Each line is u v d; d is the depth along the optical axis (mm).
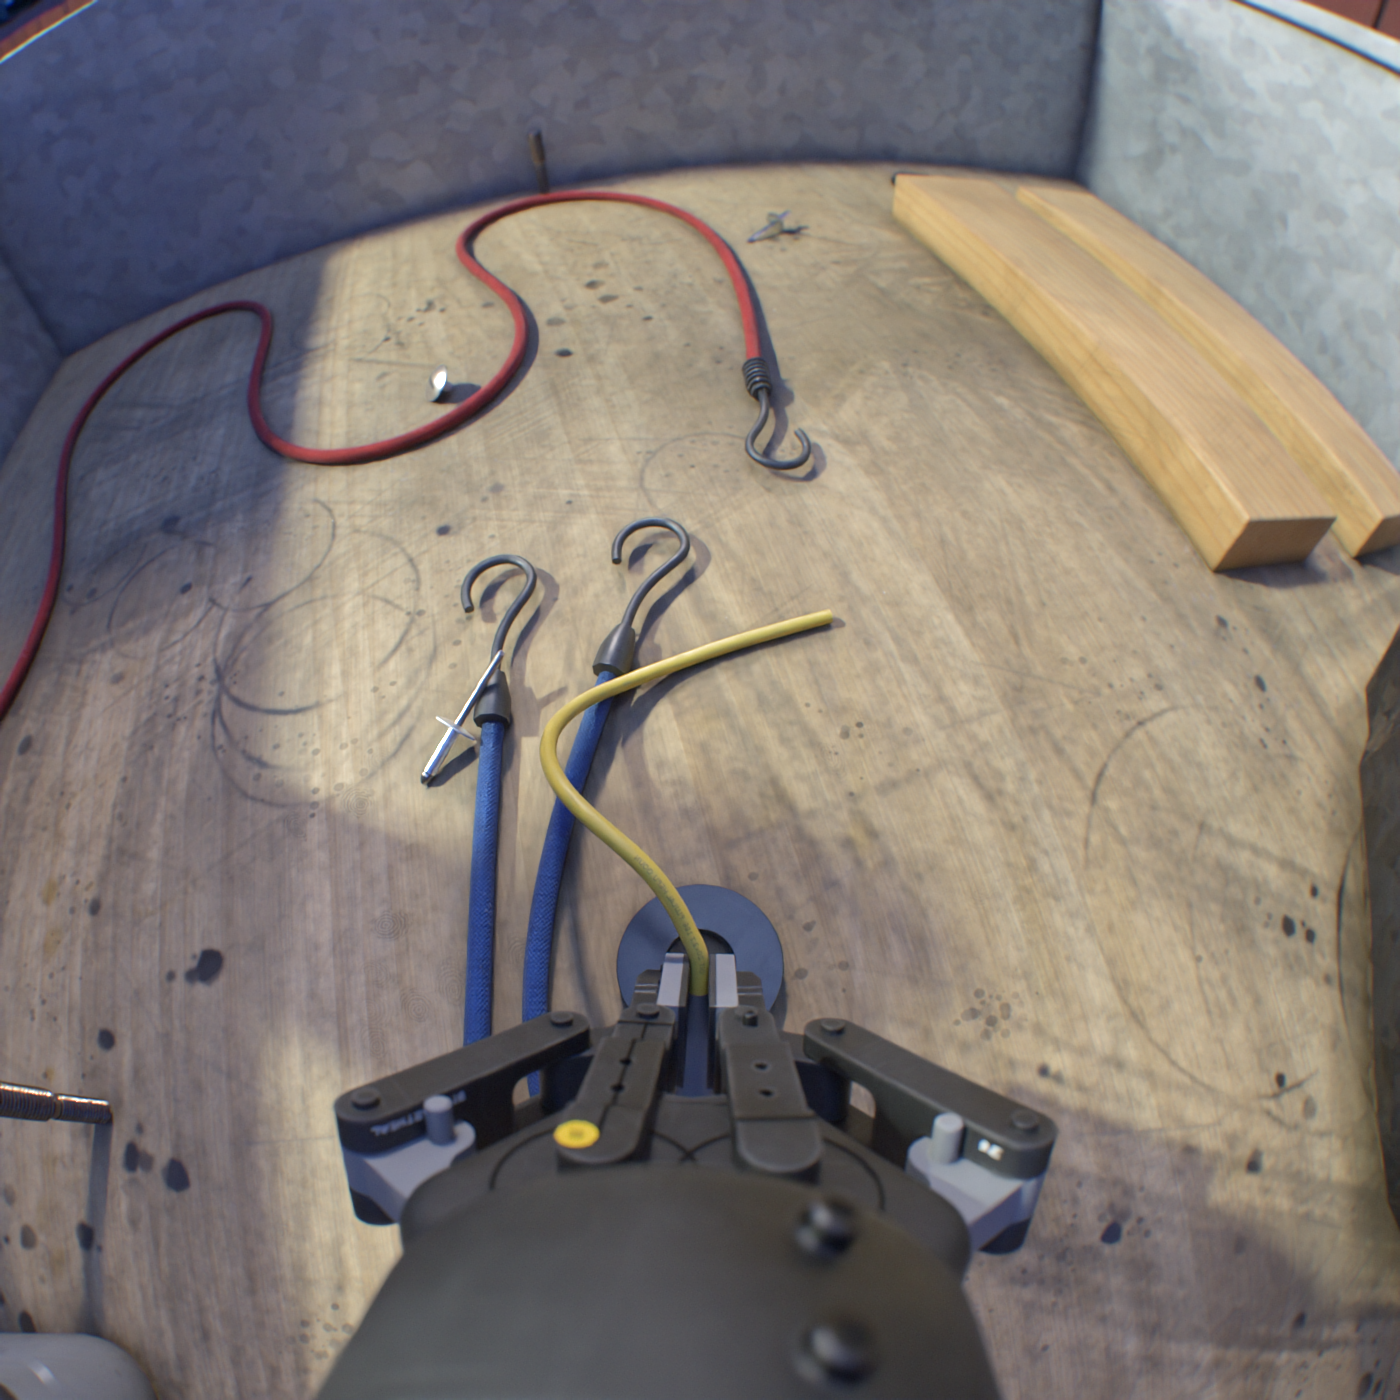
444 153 454
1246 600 244
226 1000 224
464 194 492
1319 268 253
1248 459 234
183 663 295
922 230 390
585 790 243
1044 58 357
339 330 413
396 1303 54
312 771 260
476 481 319
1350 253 212
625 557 286
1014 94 404
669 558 284
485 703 248
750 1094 109
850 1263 51
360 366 385
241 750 268
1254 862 197
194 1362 168
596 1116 101
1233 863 198
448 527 307
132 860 253
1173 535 264
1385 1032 134
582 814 191
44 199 366
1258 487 226
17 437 448
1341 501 241
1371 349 242
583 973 216
